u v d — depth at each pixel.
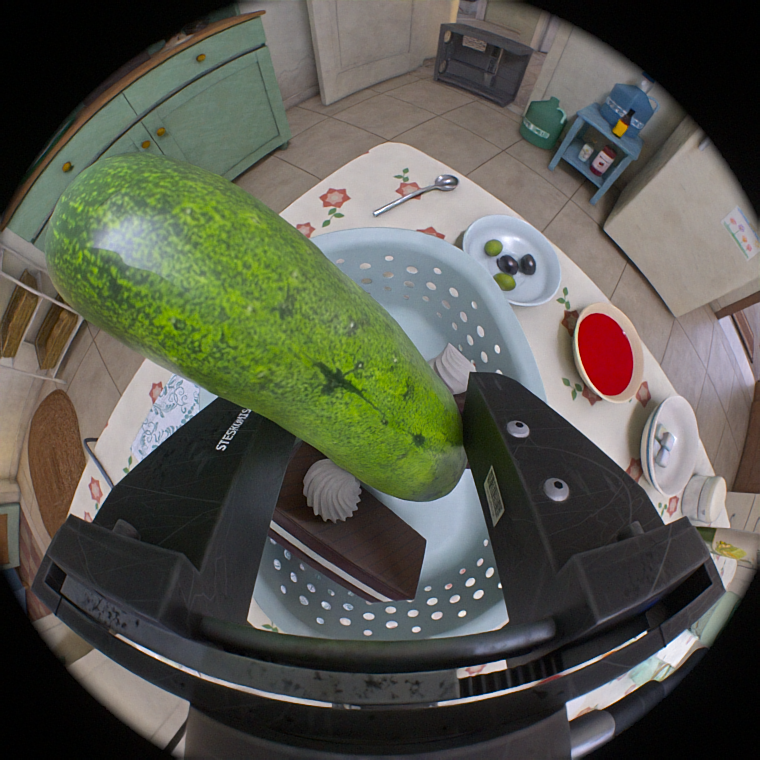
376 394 0.069
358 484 0.172
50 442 0.971
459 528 0.242
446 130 1.190
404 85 1.264
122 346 1.040
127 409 0.259
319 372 0.058
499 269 0.271
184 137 0.682
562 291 0.275
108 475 0.249
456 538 0.241
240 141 0.909
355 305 0.063
